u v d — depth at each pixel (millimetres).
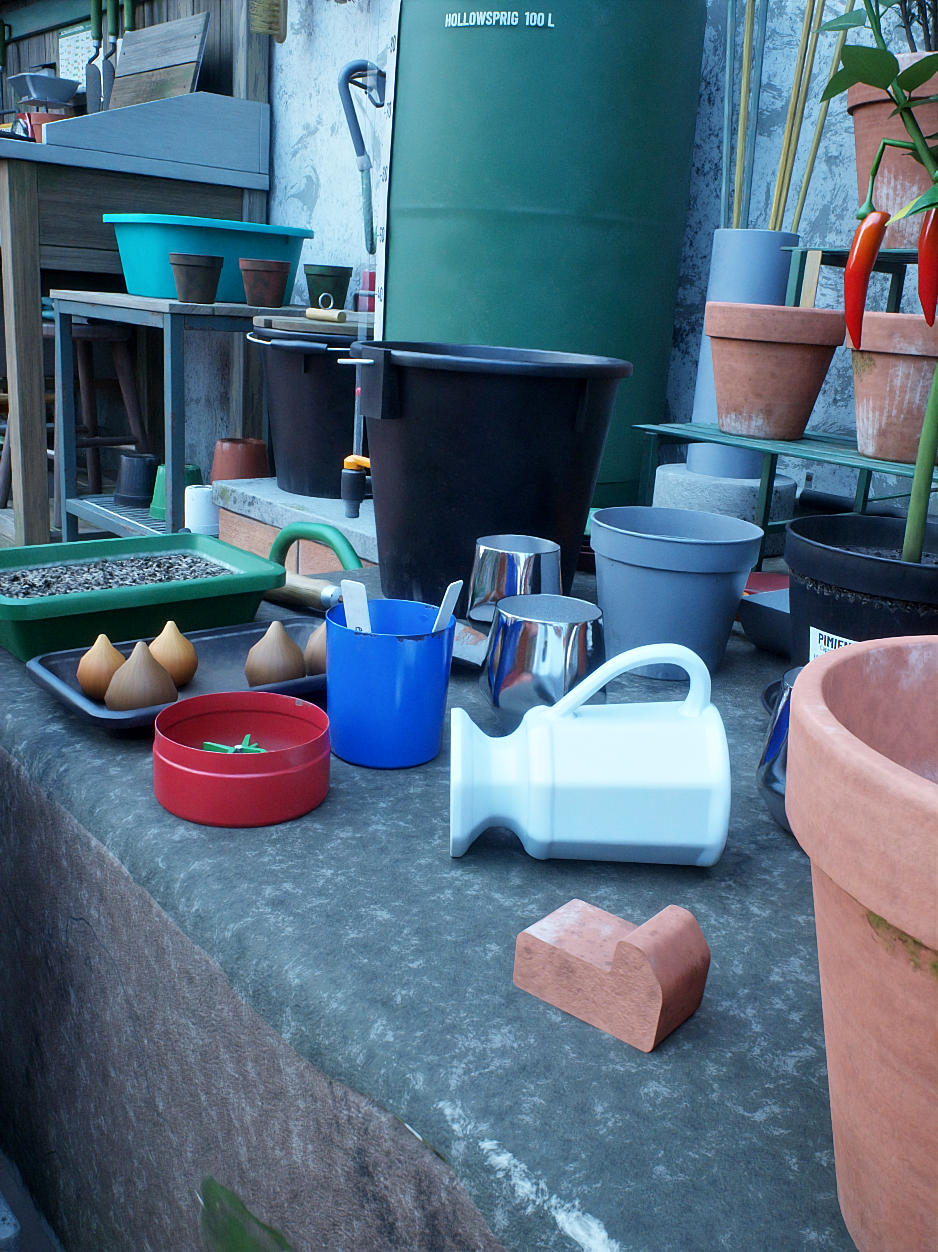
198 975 555
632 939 456
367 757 706
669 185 1441
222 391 2756
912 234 1169
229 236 2022
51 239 2201
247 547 1852
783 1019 486
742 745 792
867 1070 331
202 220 1964
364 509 1745
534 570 921
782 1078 448
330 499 1806
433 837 626
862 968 320
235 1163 557
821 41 1470
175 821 622
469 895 568
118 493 2224
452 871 591
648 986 451
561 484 1017
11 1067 826
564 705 593
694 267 1667
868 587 706
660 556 871
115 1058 658
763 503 1299
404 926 537
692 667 587
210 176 2359
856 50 687
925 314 689
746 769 750
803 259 1226
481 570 931
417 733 707
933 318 688
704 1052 460
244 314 1895
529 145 1356
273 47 2395
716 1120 422
